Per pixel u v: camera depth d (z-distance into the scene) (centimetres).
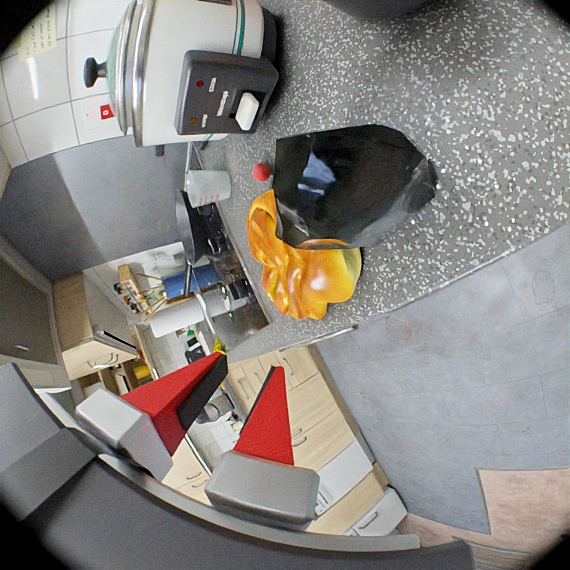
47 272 55.1
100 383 130.9
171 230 84.8
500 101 6.6
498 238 9.8
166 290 90.3
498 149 8.1
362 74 12.3
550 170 6.1
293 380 177.5
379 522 135.6
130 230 69.9
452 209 11.7
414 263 15.1
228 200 39.2
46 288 54.9
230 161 34.2
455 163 10.5
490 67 5.9
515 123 6.6
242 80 14.8
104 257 72.8
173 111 16.0
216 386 6.9
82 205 46.5
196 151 46.7
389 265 17.0
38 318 45.0
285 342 37.1
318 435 164.3
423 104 10.3
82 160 35.4
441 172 11.4
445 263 13.2
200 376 6.2
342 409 190.1
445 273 13.3
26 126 16.9
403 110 11.5
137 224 69.6
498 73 5.8
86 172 39.1
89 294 73.1
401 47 9.1
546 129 5.3
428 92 9.6
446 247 12.8
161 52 10.1
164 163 53.8
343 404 192.7
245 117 16.9
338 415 179.5
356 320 21.9
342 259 17.6
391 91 11.5
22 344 32.0
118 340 92.0
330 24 11.5
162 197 65.7
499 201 9.1
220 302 64.7
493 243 10.2
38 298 47.9
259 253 24.0
